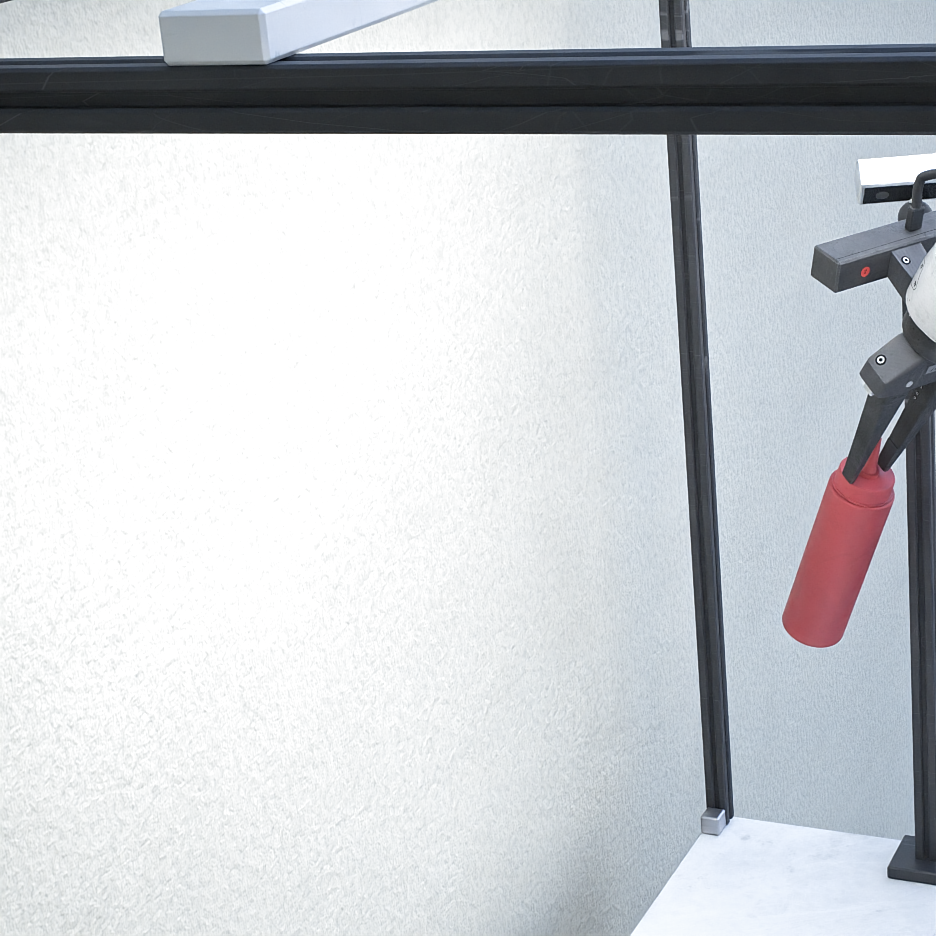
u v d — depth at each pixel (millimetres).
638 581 2123
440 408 1718
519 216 1823
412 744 1715
